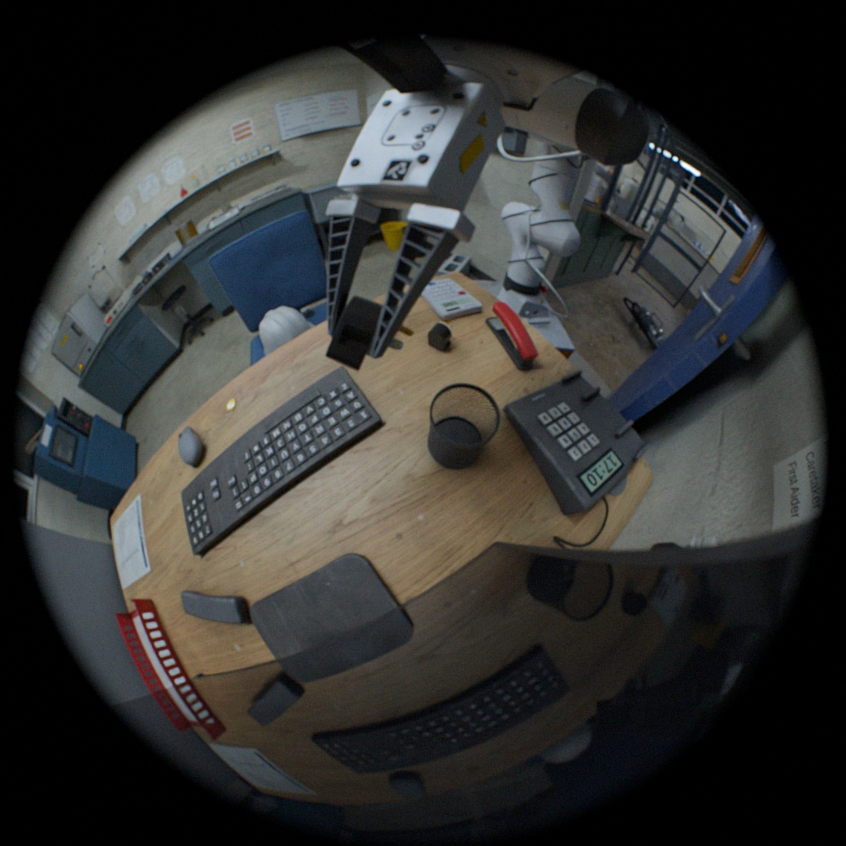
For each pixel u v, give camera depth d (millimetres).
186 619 219
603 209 852
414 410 370
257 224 1063
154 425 1203
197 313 1632
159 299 1056
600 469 272
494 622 76
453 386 273
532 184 291
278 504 317
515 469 336
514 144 449
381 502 320
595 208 844
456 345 420
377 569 288
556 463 290
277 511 313
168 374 1409
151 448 1124
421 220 78
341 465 339
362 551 296
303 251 632
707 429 223
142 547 256
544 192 287
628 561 50
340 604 257
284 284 710
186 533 287
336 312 135
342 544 299
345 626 246
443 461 338
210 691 68
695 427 273
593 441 294
